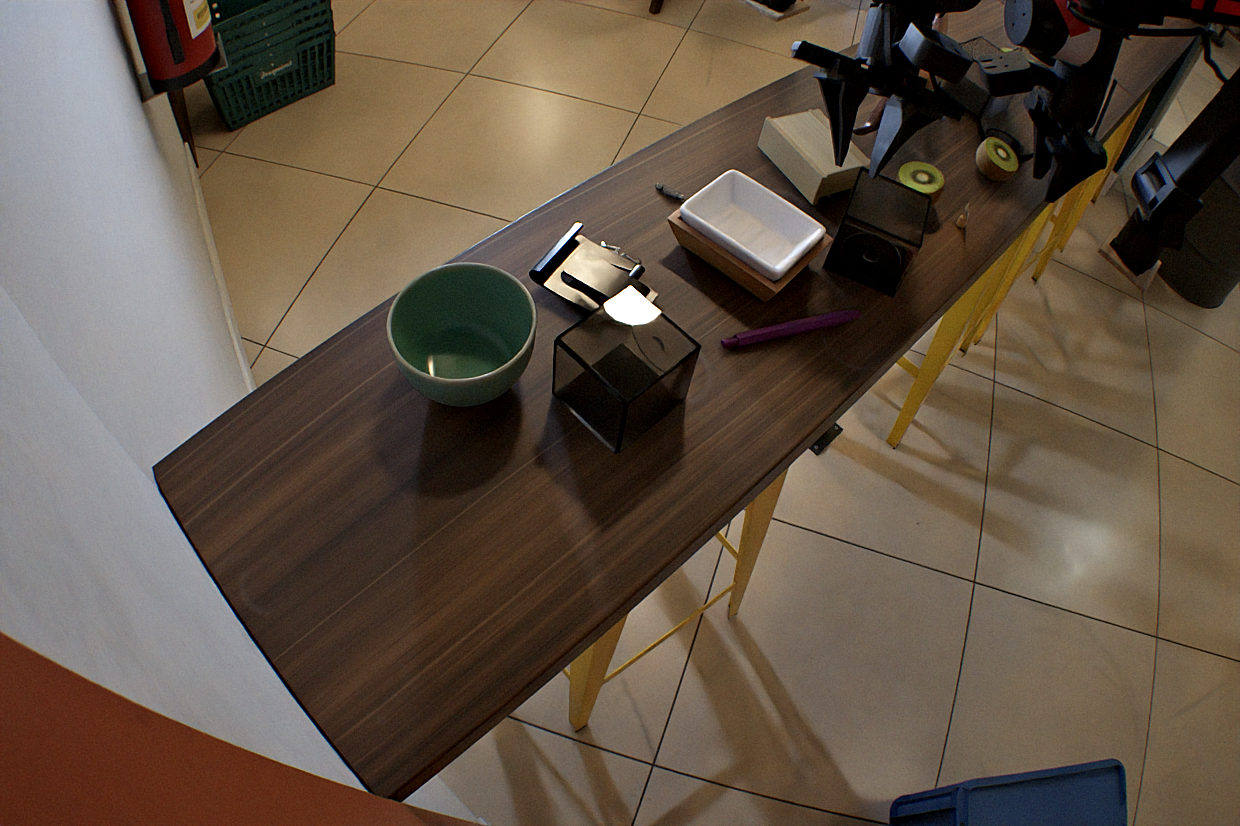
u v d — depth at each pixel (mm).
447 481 614
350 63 2471
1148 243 780
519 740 1482
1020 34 580
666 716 1536
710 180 809
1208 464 1992
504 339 665
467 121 2340
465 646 552
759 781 1481
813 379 696
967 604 1710
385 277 2006
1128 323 2233
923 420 1949
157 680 231
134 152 1010
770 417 672
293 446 614
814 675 1603
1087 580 1765
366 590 563
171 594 360
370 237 2070
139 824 107
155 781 130
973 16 1107
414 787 522
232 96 2141
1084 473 1923
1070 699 1605
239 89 2141
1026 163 906
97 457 389
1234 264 2129
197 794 149
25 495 208
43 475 246
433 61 2496
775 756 1510
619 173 801
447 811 940
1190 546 1841
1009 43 1078
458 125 2327
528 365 674
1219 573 1806
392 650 543
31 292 400
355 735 509
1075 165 661
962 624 1685
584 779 1455
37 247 432
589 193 782
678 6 2808
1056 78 618
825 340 719
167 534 480
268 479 597
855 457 1875
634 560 598
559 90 2454
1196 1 492
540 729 1497
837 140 653
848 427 1915
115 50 1005
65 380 421
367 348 667
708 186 734
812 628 1655
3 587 145
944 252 797
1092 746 1546
